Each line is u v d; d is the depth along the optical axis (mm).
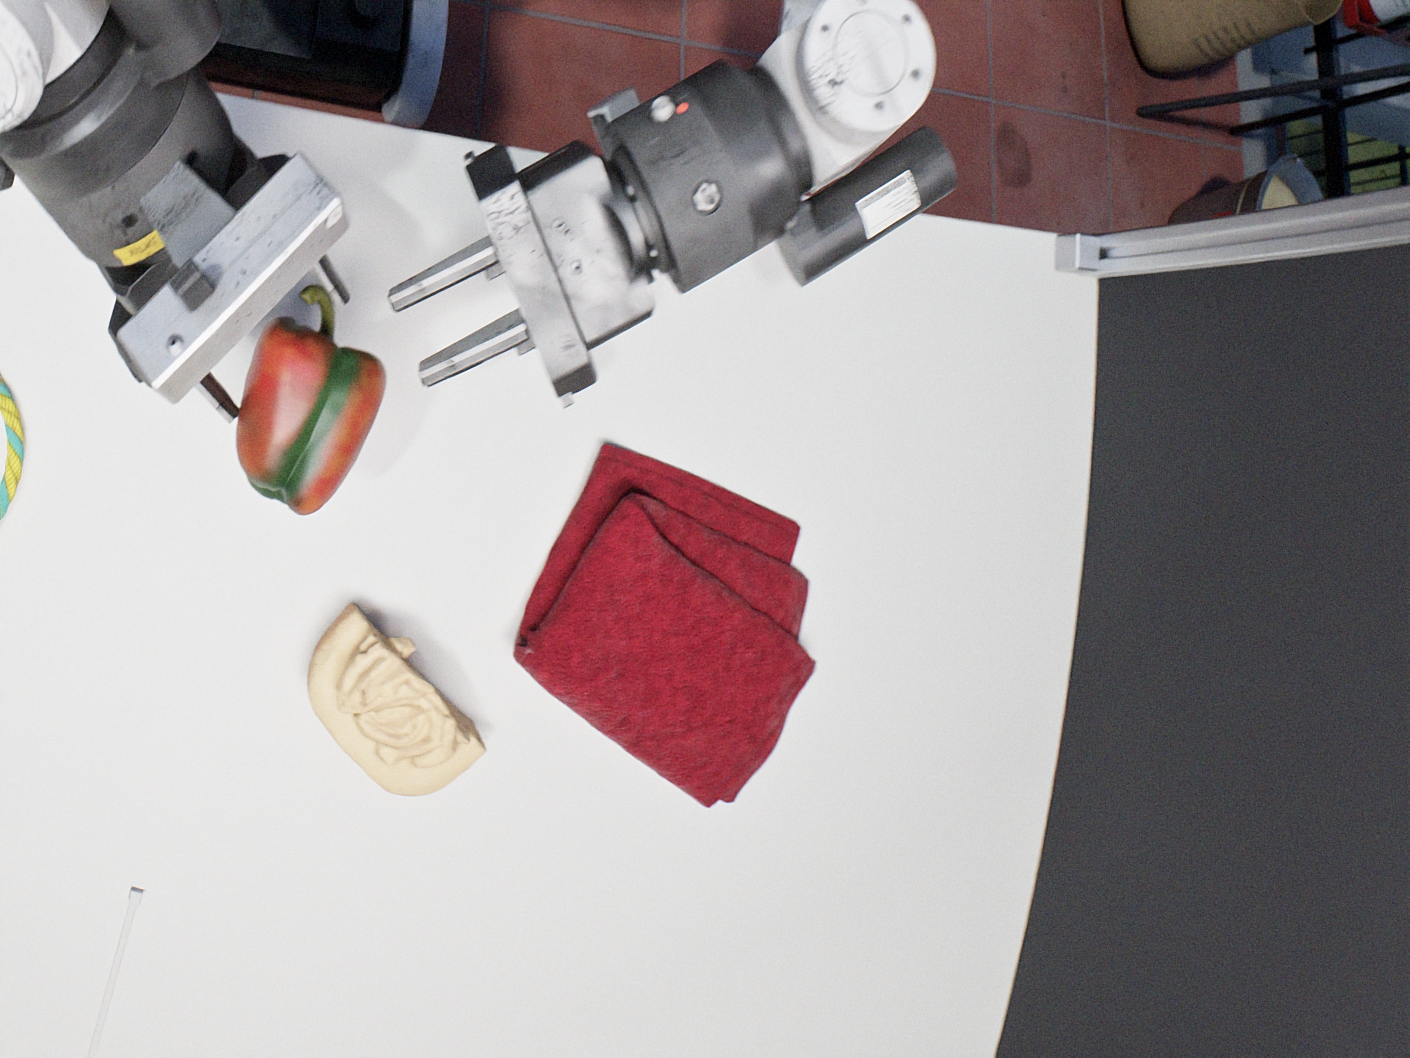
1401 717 320
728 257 454
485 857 554
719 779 558
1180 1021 383
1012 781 581
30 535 582
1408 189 389
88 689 562
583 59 1462
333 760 564
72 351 610
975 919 552
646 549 573
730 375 641
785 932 548
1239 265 538
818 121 439
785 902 554
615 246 468
